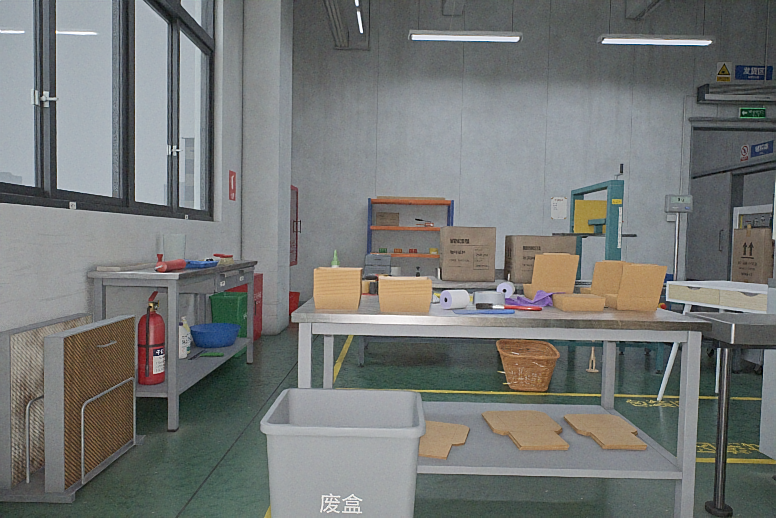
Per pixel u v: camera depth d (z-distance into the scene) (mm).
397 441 1250
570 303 1813
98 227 2692
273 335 5251
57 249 2368
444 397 3317
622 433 1939
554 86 7099
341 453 1253
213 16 4495
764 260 4142
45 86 2419
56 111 2471
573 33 7067
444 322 1625
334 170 7165
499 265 7207
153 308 2790
